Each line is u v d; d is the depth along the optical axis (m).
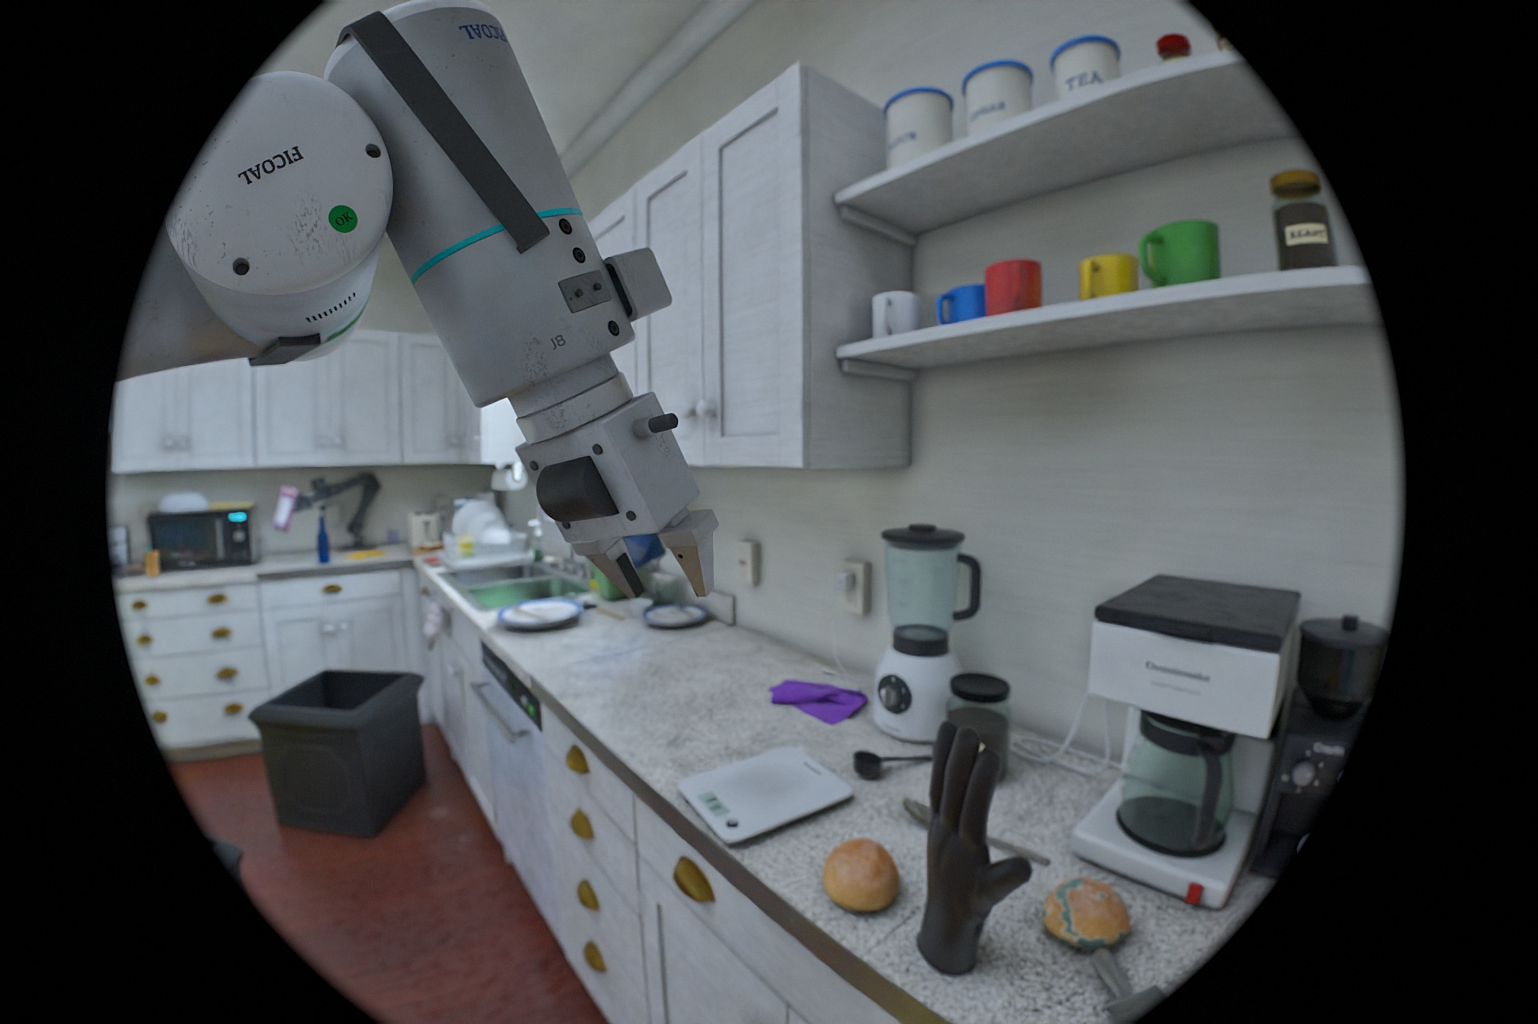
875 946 0.541
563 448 0.310
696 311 1.220
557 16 1.604
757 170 1.055
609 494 0.310
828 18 1.292
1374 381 0.590
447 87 0.228
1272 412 0.703
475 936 1.504
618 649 1.479
